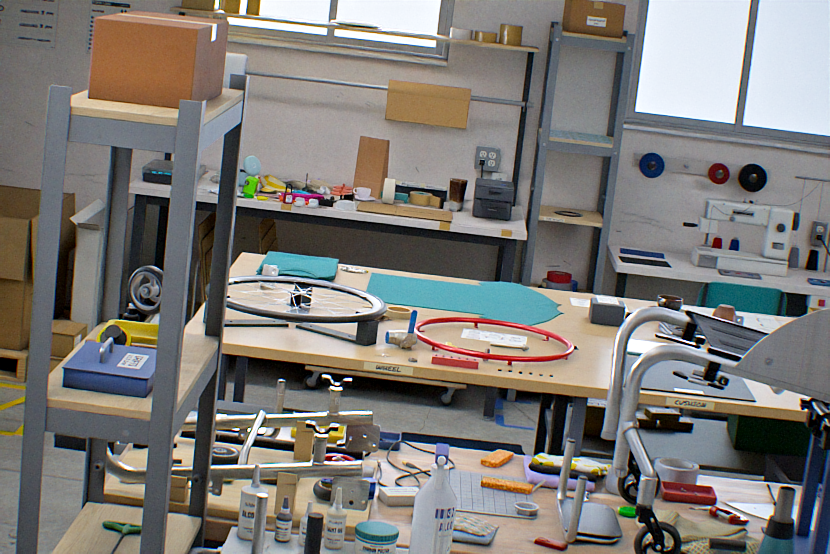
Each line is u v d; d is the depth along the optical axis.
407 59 8.435
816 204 8.468
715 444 6.334
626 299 6.642
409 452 4.179
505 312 6.127
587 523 3.710
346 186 8.501
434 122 8.305
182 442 3.986
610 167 8.084
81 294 7.945
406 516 3.702
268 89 8.525
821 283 8.031
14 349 7.689
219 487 3.570
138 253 7.860
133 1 8.491
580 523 3.703
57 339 7.624
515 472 4.109
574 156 8.496
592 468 4.035
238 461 3.849
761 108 8.553
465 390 8.406
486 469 4.108
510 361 5.354
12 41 8.551
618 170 8.495
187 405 3.053
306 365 8.045
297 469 3.556
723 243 8.524
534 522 3.753
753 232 8.507
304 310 5.765
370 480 3.736
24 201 8.445
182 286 2.824
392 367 5.220
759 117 8.561
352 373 8.039
